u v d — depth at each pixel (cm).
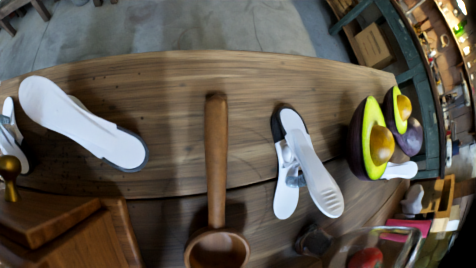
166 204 10.0
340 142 14.2
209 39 106.6
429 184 47.7
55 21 87.0
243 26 116.0
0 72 62.7
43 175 8.1
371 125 11.5
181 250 9.2
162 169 10.6
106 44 91.6
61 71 10.5
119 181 9.7
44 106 5.9
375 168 10.5
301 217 11.4
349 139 12.4
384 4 69.7
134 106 11.3
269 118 13.1
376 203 13.5
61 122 6.6
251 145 12.3
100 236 5.8
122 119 10.9
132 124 10.9
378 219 13.1
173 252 9.0
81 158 9.4
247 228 10.5
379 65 106.2
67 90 10.3
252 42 113.3
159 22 103.1
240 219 10.6
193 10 111.3
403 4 71.0
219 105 10.7
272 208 11.3
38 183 7.7
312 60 16.1
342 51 139.8
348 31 122.9
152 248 8.8
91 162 9.6
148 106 11.5
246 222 10.6
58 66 10.5
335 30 132.9
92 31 91.8
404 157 17.7
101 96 10.9
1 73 63.1
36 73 9.8
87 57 86.8
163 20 104.1
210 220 8.7
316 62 16.2
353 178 13.5
